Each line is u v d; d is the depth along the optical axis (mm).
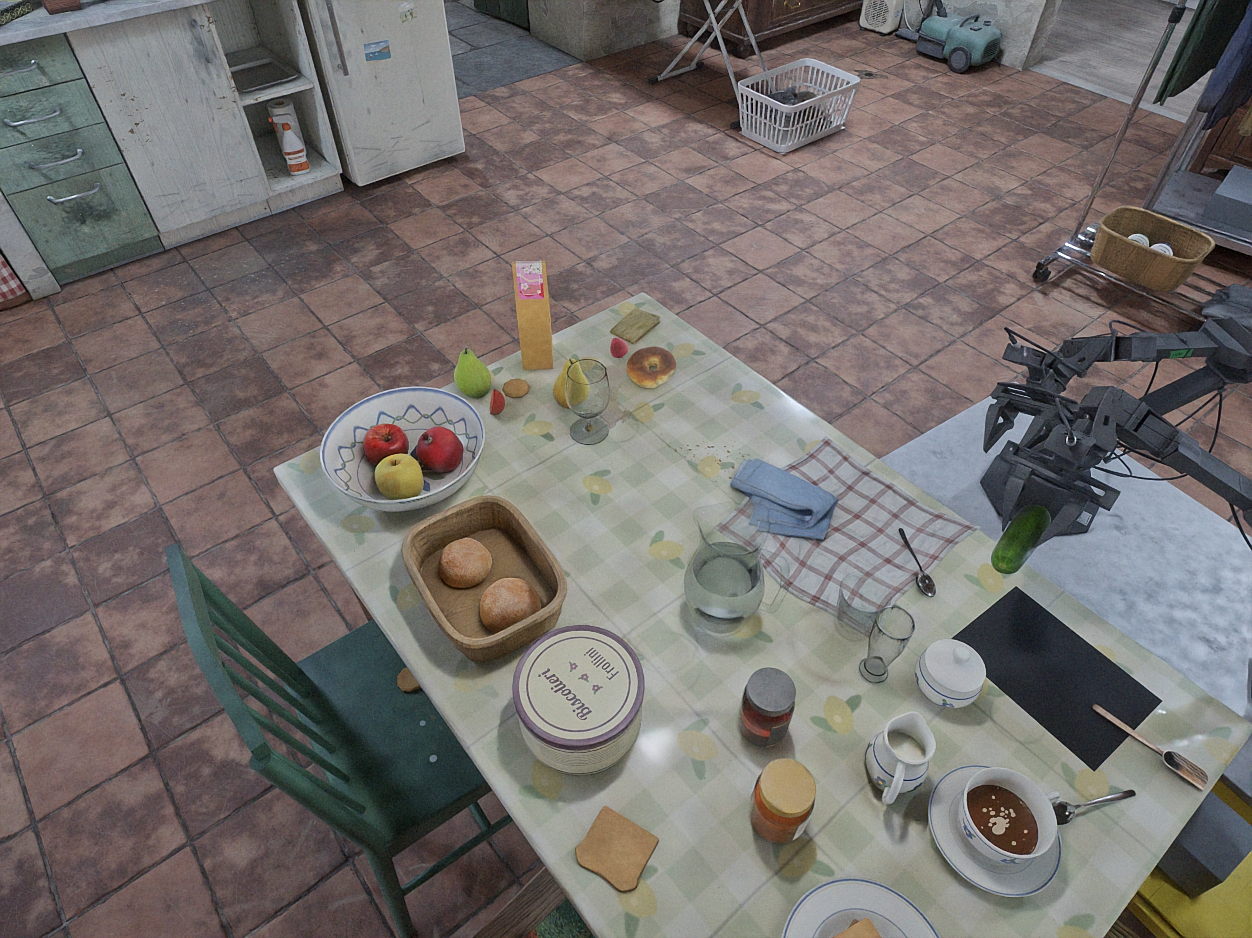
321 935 1592
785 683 1012
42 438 2532
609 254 3265
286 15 3120
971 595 1230
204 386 2704
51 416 2601
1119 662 1153
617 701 1006
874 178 3708
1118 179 3716
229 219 3365
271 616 2092
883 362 2806
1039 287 3123
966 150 3904
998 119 4142
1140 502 1537
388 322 2949
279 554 2229
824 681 1130
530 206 3522
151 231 3138
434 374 2752
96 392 2687
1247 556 1451
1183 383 1393
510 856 1695
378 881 1359
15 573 2184
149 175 3020
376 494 1340
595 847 970
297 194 3488
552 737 973
